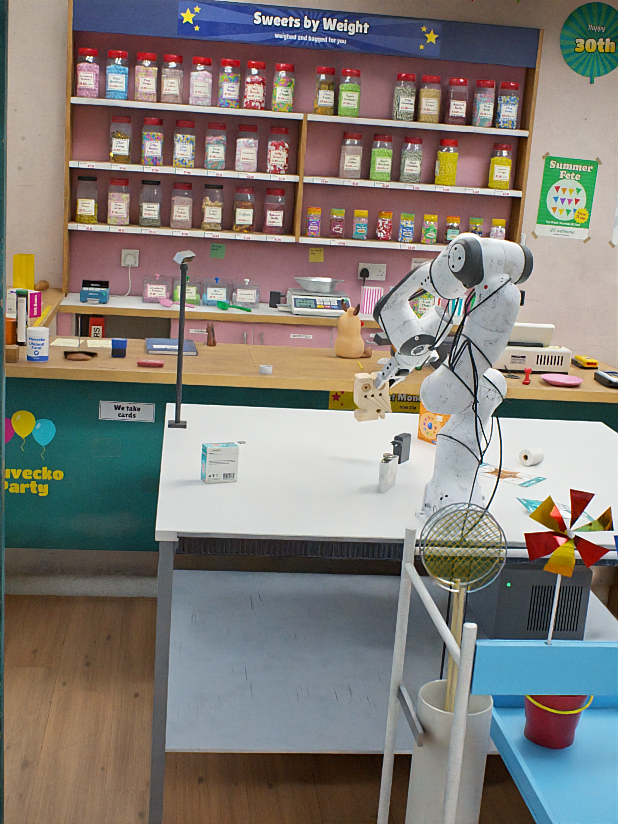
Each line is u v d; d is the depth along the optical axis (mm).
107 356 4114
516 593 3504
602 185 5977
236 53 5587
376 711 3065
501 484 3181
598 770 2191
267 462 3235
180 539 2597
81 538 4163
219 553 2617
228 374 3949
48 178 5637
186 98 5611
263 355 4347
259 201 5777
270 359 4277
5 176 2278
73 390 4025
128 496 4145
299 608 3712
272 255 5853
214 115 5647
